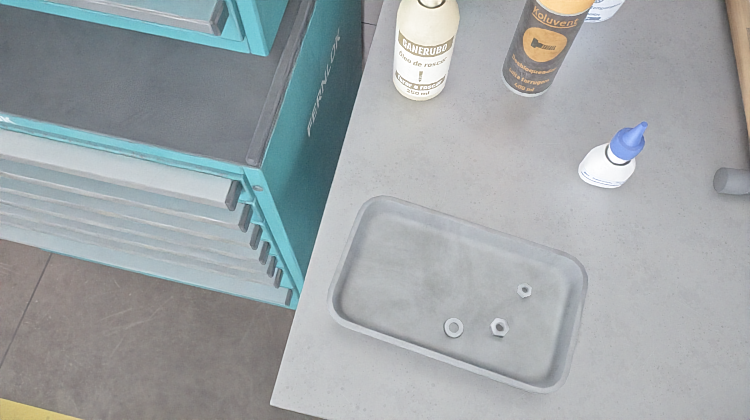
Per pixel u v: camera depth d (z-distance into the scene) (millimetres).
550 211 664
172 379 1440
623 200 670
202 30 588
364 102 715
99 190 726
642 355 606
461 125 704
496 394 590
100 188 727
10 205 891
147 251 1000
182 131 633
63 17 687
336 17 841
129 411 1412
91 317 1495
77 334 1479
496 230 615
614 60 740
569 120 708
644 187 676
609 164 626
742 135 702
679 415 584
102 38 677
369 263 629
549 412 584
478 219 660
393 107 713
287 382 593
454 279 623
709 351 608
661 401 589
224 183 652
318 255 643
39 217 944
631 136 586
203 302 1511
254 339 1478
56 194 802
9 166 738
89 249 1152
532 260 627
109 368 1449
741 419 583
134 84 654
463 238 636
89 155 664
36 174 734
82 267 1543
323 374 596
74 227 938
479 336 601
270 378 1443
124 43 674
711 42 751
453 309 611
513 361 592
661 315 621
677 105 716
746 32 728
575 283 607
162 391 1430
